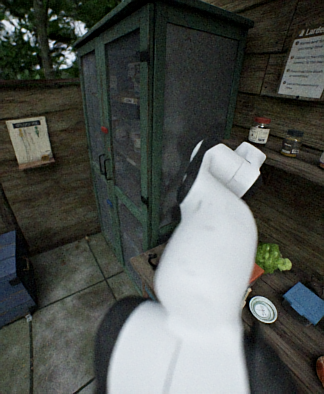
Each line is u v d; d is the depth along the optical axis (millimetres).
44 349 1153
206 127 843
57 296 1480
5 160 1382
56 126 1500
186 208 292
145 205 853
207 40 648
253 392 133
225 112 870
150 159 742
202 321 165
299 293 623
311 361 513
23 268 1299
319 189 684
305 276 756
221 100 822
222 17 613
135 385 158
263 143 694
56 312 1365
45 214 1769
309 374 490
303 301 598
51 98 1389
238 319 177
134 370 163
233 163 423
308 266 785
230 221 219
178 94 688
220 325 164
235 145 704
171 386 148
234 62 765
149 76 590
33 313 1344
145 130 686
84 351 1156
